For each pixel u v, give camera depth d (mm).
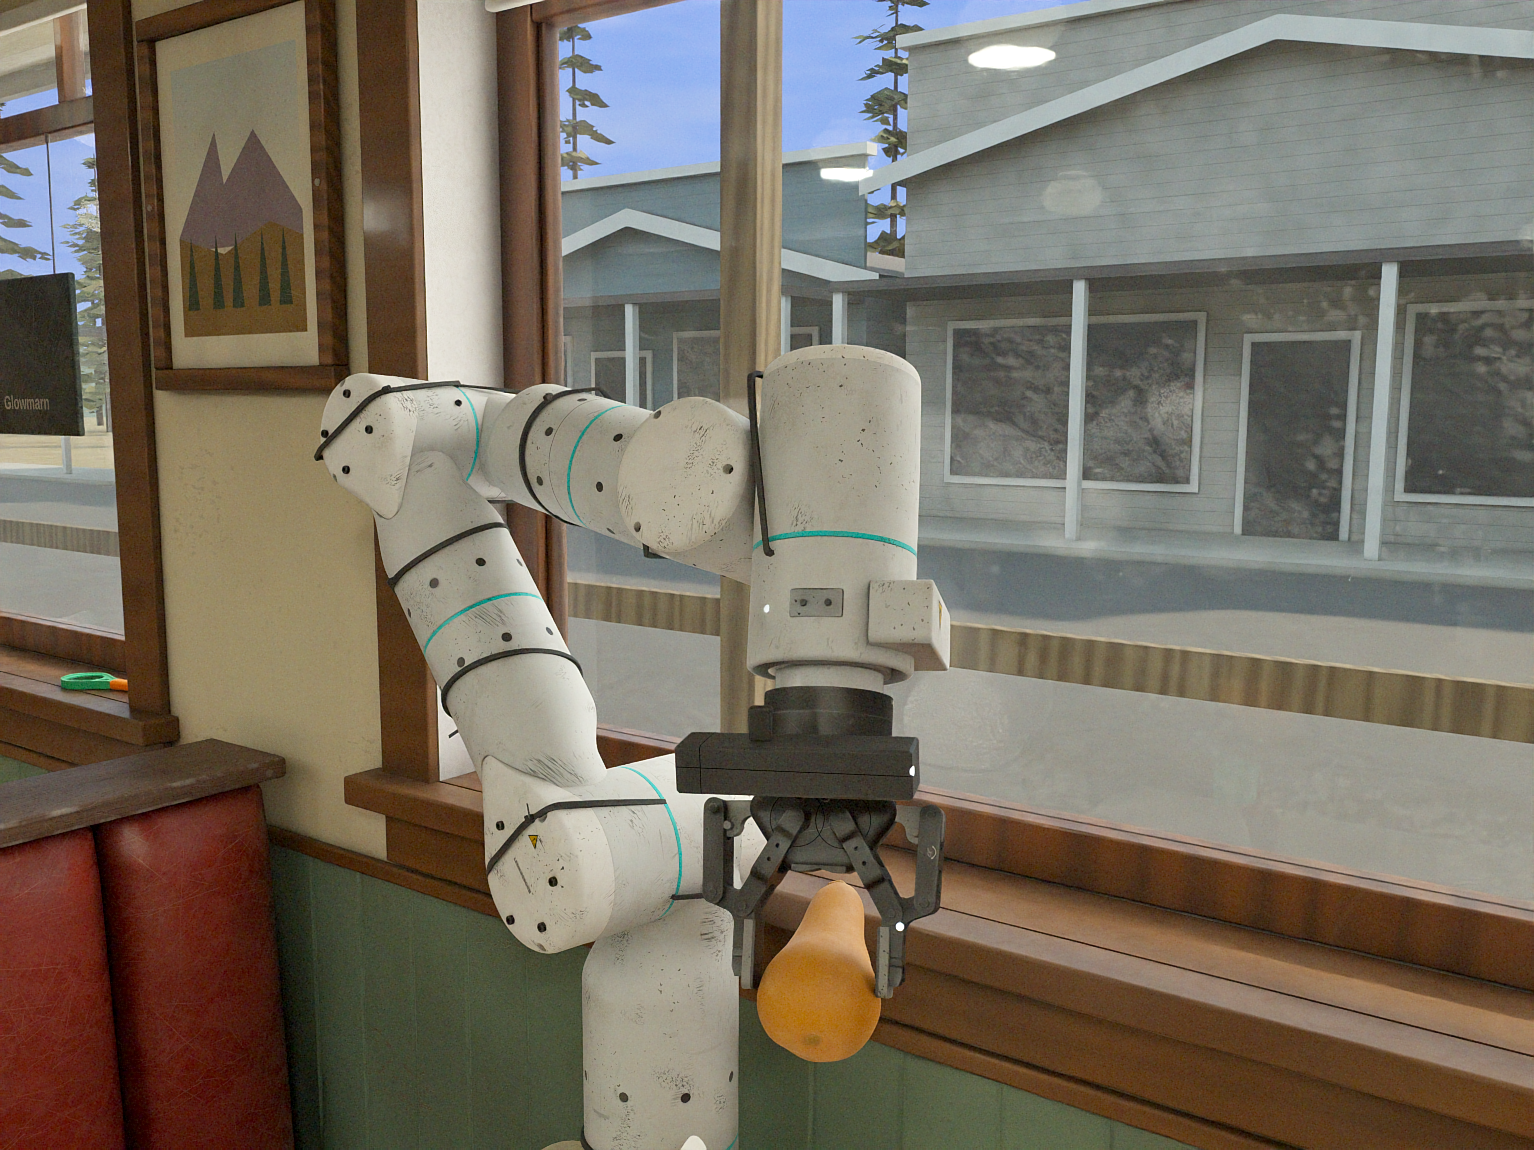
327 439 1099
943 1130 1085
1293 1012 882
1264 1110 917
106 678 1885
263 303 1489
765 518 767
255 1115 1478
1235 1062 925
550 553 1444
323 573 1499
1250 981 930
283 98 1430
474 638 1017
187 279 1571
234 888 1467
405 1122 1513
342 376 1424
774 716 753
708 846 760
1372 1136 876
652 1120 1007
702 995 1006
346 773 1513
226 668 1634
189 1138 1428
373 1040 1532
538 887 940
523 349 1419
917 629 725
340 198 1404
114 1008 1414
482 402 1147
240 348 1523
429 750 1402
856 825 738
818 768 674
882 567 751
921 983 1071
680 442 825
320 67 1374
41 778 1428
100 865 1397
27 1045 1286
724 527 809
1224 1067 930
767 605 757
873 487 758
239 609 1604
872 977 736
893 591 733
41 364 2018
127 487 1699
